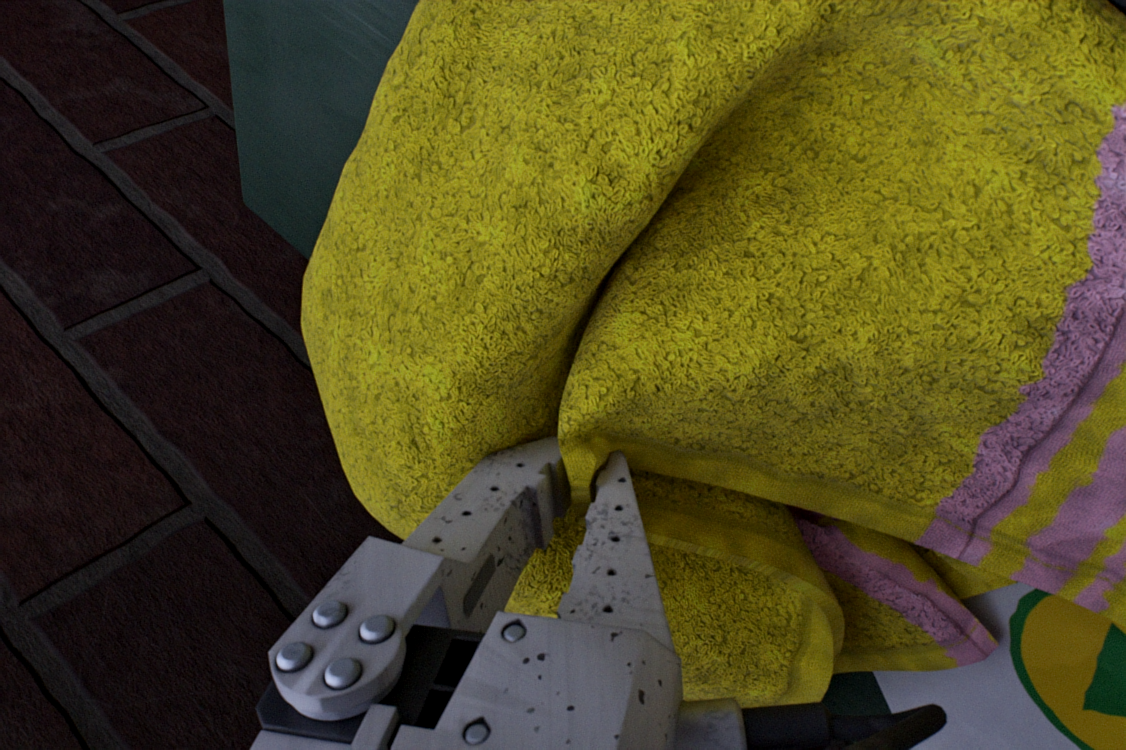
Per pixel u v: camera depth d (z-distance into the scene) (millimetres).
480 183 206
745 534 243
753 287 207
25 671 340
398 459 228
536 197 199
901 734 161
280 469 411
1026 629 257
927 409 211
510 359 215
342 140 382
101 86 569
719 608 266
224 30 628
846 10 171
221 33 625
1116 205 169
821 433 225
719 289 209
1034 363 194
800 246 204
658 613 186
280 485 405
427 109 212
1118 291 180
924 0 167
